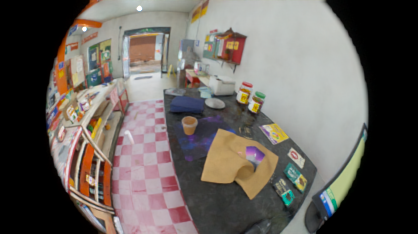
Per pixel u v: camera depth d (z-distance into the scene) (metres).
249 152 0.355
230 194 0.245
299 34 0.431
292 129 0.713
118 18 1.779
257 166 0.318
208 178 0.278
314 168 0.288
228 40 1.359
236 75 1.379
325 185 0.090
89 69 2.292
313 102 0.500
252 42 0.980
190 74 1.965
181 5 2.336
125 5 1.126
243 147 0.391
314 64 0.416
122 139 1.245
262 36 0.822
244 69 1.214
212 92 0.832
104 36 1.908
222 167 0.304
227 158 0.338
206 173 0.292
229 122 0.564
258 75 1.028
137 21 2.460
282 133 0.532
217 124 0.531
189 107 0.571
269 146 0.440
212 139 0.438
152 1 1.595
